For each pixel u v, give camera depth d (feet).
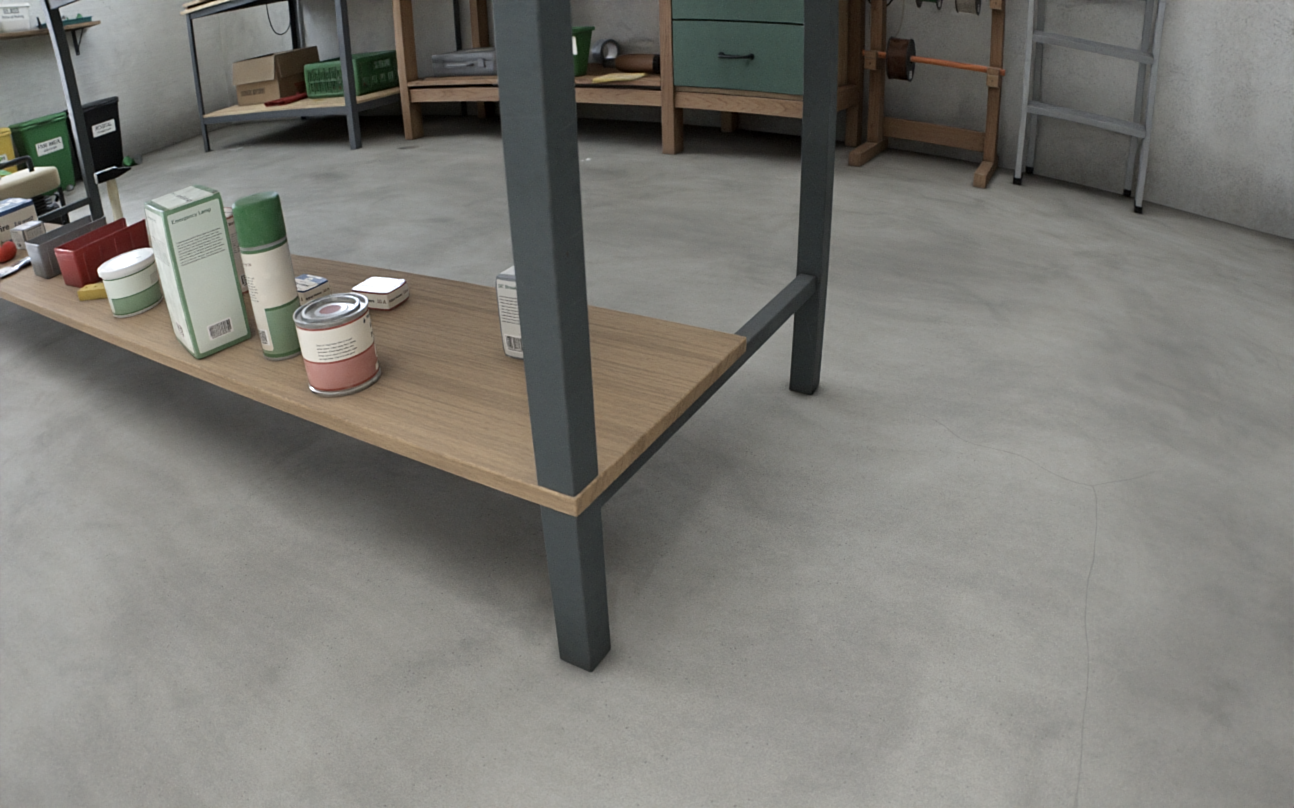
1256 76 6.129
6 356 4.817
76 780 1.913
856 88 8.374
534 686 2.338
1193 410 3.568
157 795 1.911
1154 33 6.188
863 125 8.850
